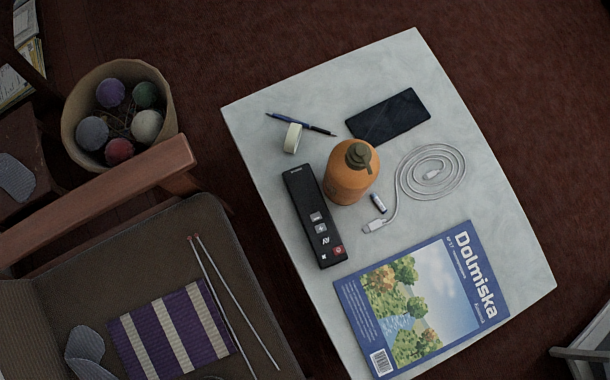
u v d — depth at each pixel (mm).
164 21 1494
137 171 790
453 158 876
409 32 935
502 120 1421
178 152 794
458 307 813
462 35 1487
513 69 1462
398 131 878
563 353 1142
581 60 1482
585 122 1426
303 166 848
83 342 879
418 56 922
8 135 1141
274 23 1489
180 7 1506
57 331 902
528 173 1383
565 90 1450
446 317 809
